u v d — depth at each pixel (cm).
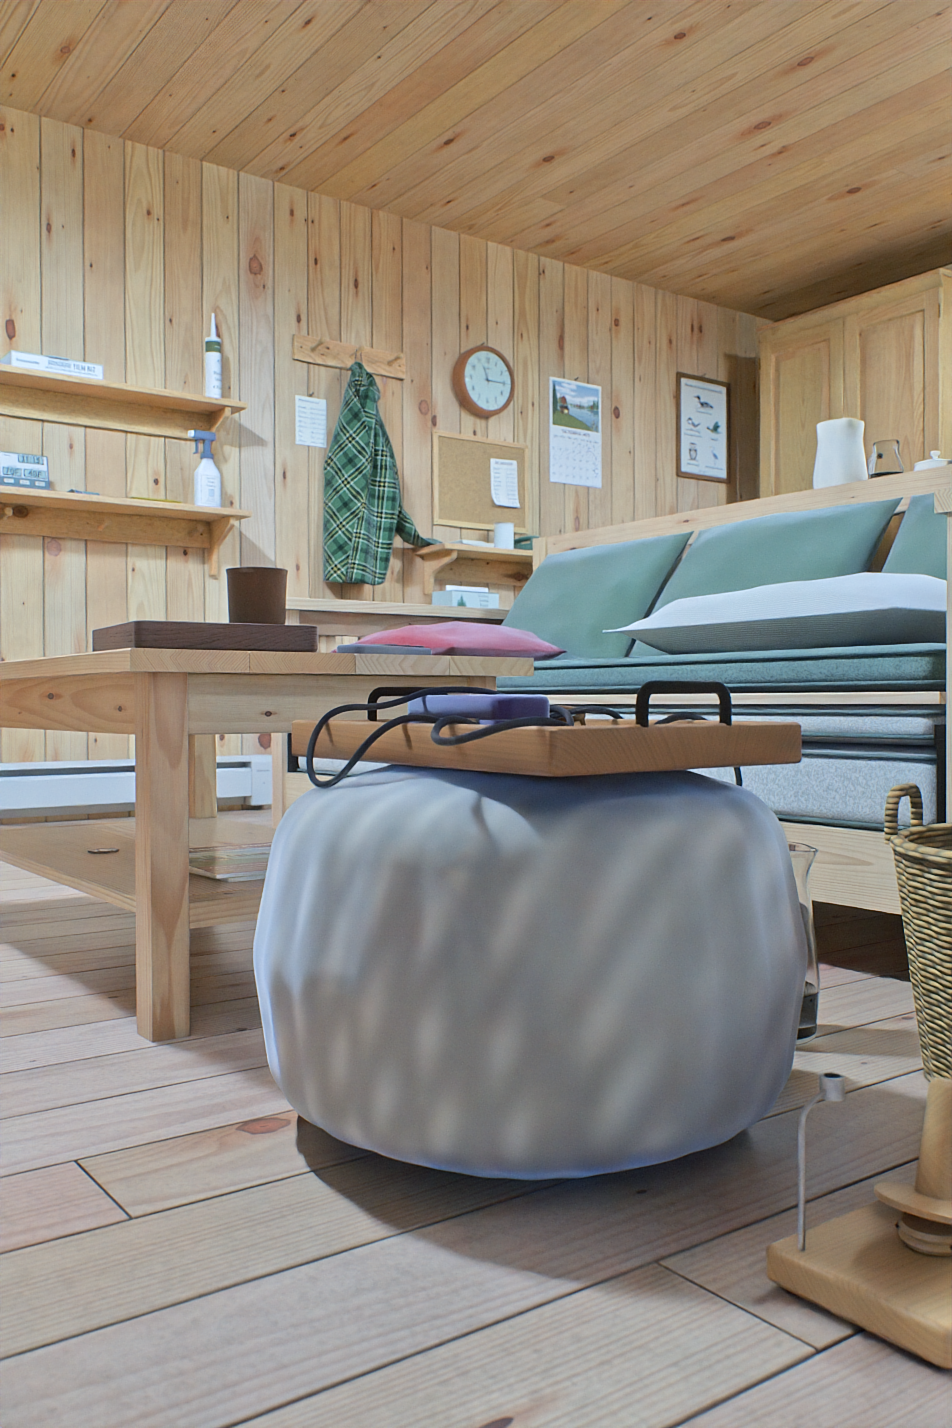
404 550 445.2
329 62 335.9
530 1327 70.3
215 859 159.8
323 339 412.9
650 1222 84.4
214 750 228.3
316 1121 92.6
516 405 475.9
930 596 165.7
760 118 369.2
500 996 82.5
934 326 448.8
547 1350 67.8
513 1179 92.1
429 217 443.8
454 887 84.2
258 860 158.7
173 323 391.5
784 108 363.0
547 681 209.1
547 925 83.0
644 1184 91.0
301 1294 74.3
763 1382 65.1
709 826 89.5
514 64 337.3
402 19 314.9
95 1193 89.7
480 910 83.8
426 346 450.3
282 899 94.4
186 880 131.6
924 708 149.6
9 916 206.2
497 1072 83.2
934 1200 73.3
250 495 408.2
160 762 129.7
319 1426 60.8
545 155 393.7
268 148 388.0
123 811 382.8
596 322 500.7
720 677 176.2
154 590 388.4
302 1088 92.9
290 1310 72.4
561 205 433.5
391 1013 84.9
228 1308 72.7
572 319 492.9
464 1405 62.6
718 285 517.7
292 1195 89.3
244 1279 76.3
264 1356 67.3
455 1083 83.7
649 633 199.2
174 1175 93.1
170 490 391.3
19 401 361.1
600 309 502.0
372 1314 71.9
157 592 389.0
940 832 125.6
